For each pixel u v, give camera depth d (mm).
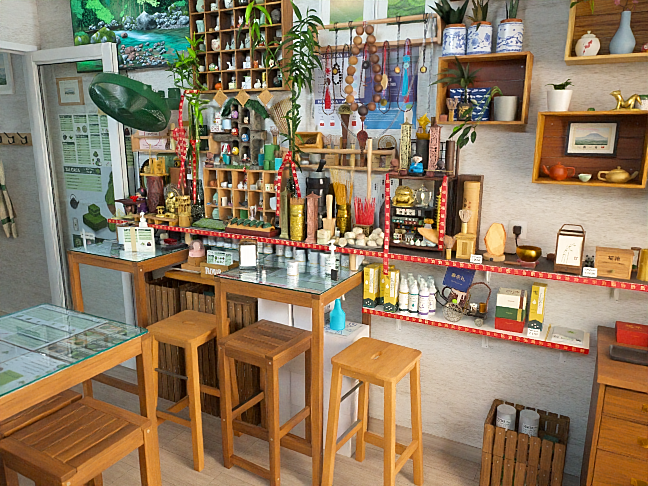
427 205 2435
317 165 2750
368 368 2219
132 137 3361
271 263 2787
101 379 3172
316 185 2666
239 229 2826
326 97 2623
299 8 2711
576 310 2347
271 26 2710
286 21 2686
